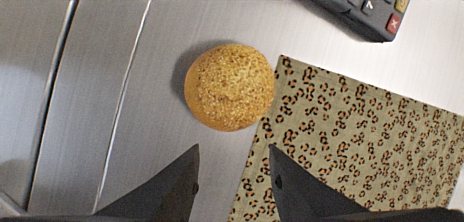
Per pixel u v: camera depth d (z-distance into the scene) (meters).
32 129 0.188
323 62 0.244
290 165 0.096
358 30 0.243
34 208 0.189
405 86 0.267
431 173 0.283
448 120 0.285
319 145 0.245
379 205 0.267
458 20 0.284
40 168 0.190
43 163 0.190
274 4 0.231
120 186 0.206
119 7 0.202
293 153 0.240
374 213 0.057
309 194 0.076
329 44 0.244
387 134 0.263
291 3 0.235
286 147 0.238
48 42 0.189
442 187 0.290
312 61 0.241
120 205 0.064
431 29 0.274
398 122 0.266
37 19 0.186
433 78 0.277
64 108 0.194
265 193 0.235
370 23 0.221
